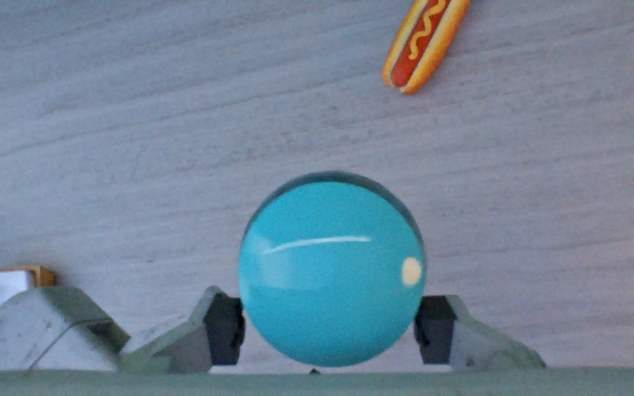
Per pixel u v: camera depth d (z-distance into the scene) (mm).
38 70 528
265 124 456
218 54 474
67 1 527
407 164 421
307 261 100
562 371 82
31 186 515
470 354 112
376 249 101
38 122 521
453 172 411
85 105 507
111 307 476
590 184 384
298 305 100
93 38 513
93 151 498
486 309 394
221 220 457
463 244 403
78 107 509
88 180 497
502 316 391
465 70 416
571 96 393
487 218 401
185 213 467
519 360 96
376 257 100
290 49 457
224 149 463
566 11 400
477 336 108
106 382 82
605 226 378
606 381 78
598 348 371
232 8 475
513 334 387
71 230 496
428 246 410
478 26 417
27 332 151
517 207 396
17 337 150
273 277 102
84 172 499
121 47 503
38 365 148
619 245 374
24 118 526
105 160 494
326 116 442
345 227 101
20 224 514
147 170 481
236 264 449
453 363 119
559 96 395
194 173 468
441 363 122
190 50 482
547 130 396
